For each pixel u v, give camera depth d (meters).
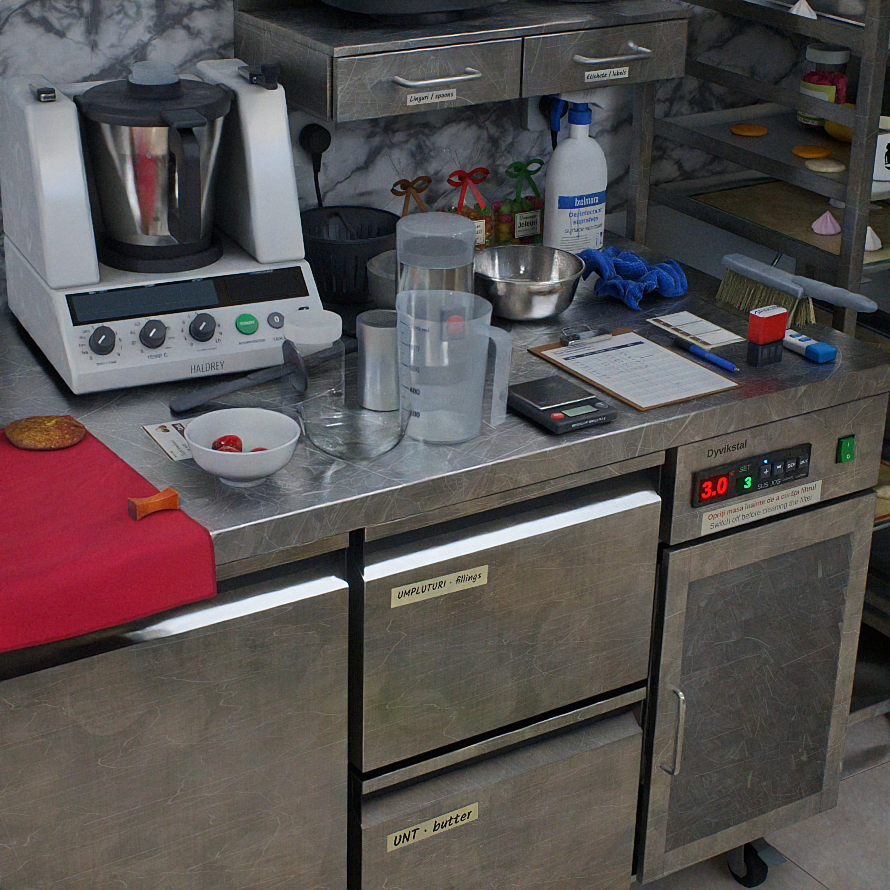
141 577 1.937
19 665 1.932
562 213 2.743
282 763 2.159
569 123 2.979
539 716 2.377
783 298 2.602
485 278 2.529
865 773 3.111
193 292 2.350
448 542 2.197
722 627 2.503
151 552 1.942
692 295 2.691
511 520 2.244
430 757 2.287
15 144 2.351
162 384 2.343
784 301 2.580
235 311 2.360
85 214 2.311
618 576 2.349
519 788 2.386
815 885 2.835
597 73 2.628
